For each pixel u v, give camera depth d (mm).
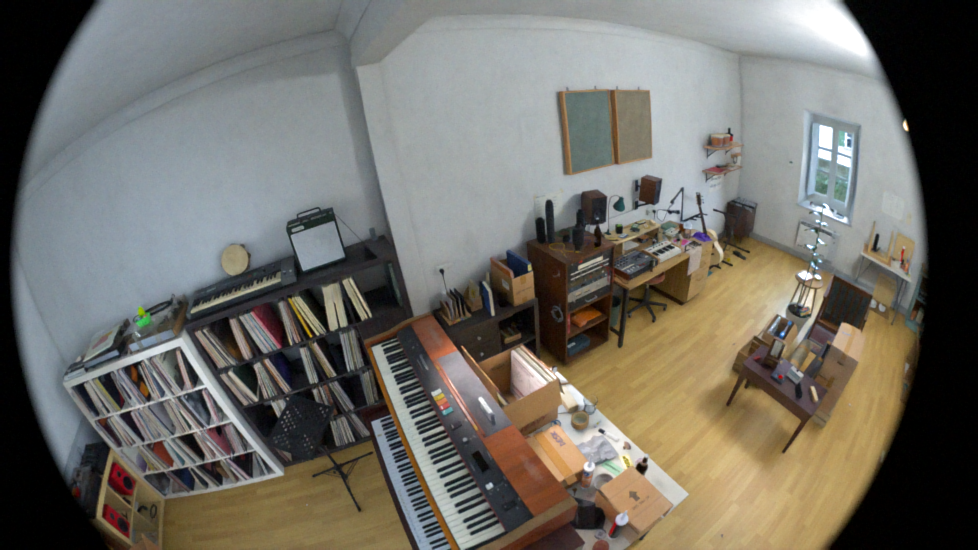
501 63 2379
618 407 2558
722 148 3594
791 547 940
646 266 2919
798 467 1447
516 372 1888
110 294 1655
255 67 1702
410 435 1301
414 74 2166
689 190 3924
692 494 1689
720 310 3298
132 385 1523
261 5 1008
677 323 3295
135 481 1580
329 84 1962
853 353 1377
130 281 1728
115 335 1523
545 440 1529
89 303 1558
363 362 2403
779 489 1391
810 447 1522
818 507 1056
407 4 878
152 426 1669
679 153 3597
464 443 1203
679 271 3428
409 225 2456
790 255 3900
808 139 3200
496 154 2651
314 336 2133
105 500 1156
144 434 1638
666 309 3540
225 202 1933
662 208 3775
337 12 1452
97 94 836
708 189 4141
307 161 2094
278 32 1454
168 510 1737
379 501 2098
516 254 2857
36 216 1068
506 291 2821
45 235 1173
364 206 2376
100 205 1445
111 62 679
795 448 1597
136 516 1338
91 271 1519
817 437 1554
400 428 1354
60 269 1332
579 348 3119
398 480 1575
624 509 1091
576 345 3134
